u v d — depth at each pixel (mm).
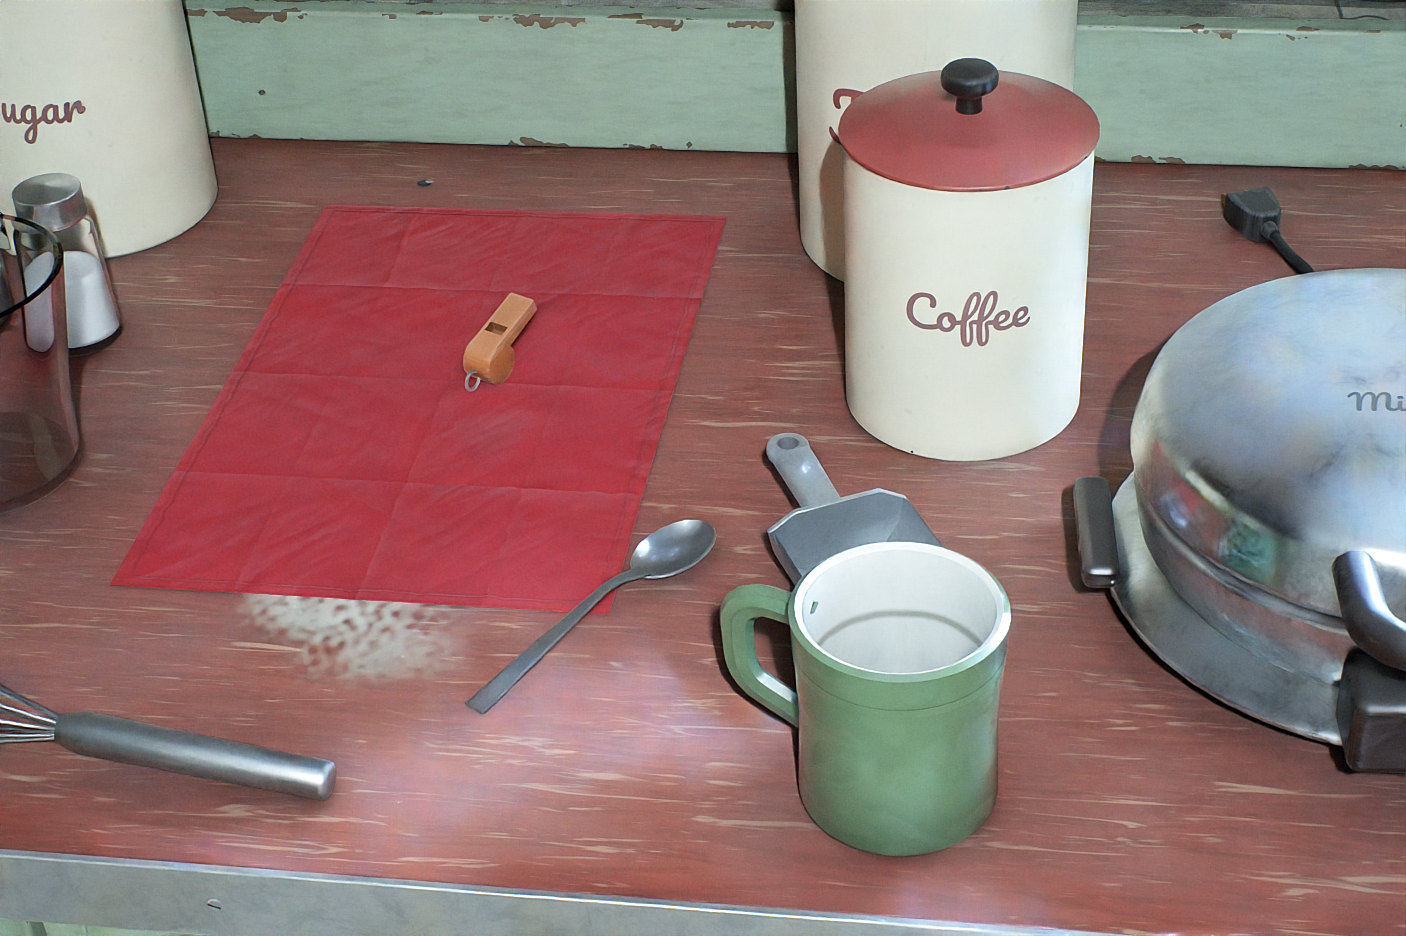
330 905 862
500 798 888
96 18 1180
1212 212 1241
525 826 875
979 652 804
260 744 921
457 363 1148
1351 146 1265
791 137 1313
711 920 836
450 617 982
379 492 1058
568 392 1120
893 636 879
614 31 1290
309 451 1089
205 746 890
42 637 984
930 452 1059
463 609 986
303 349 1165
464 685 945
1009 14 1091
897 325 1028
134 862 867
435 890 849
